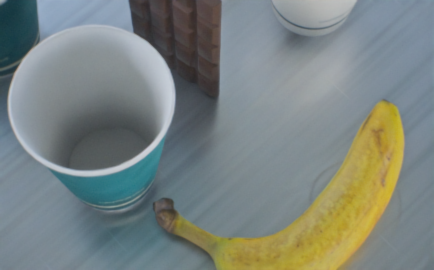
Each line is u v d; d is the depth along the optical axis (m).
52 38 0.507
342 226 0.542
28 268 0.568
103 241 0.575
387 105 0.586
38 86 0.522
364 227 0.550
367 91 0.615
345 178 0.556
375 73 0.620
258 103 0.611
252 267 0.540
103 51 0.527
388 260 0.570
